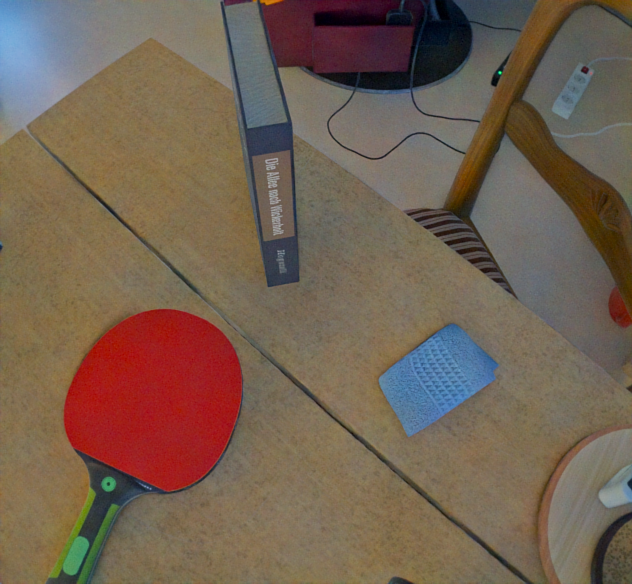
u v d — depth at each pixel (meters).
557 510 0.455
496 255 1.423
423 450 0.493
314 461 0.489
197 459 0.474
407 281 0.560
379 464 0.488
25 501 0.471
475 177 0.871
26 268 0.568
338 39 1.361
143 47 0.704
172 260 0.571
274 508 0.473
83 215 0.595
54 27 1.818
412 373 0.507
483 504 0.472
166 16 1.817
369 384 0.518
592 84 1.691
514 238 1.444
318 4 1.315
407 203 1.486
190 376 0.506
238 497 0.476
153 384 0.502
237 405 0.495
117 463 0.471
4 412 0.505
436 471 0.485
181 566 0.451
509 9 1.840
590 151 1.571
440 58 1.691
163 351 0.515
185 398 0.497
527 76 0.716
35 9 1.872
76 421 0.486
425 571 0.450
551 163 0.732
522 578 0.455
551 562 0.437
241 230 0.585
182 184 0.609
